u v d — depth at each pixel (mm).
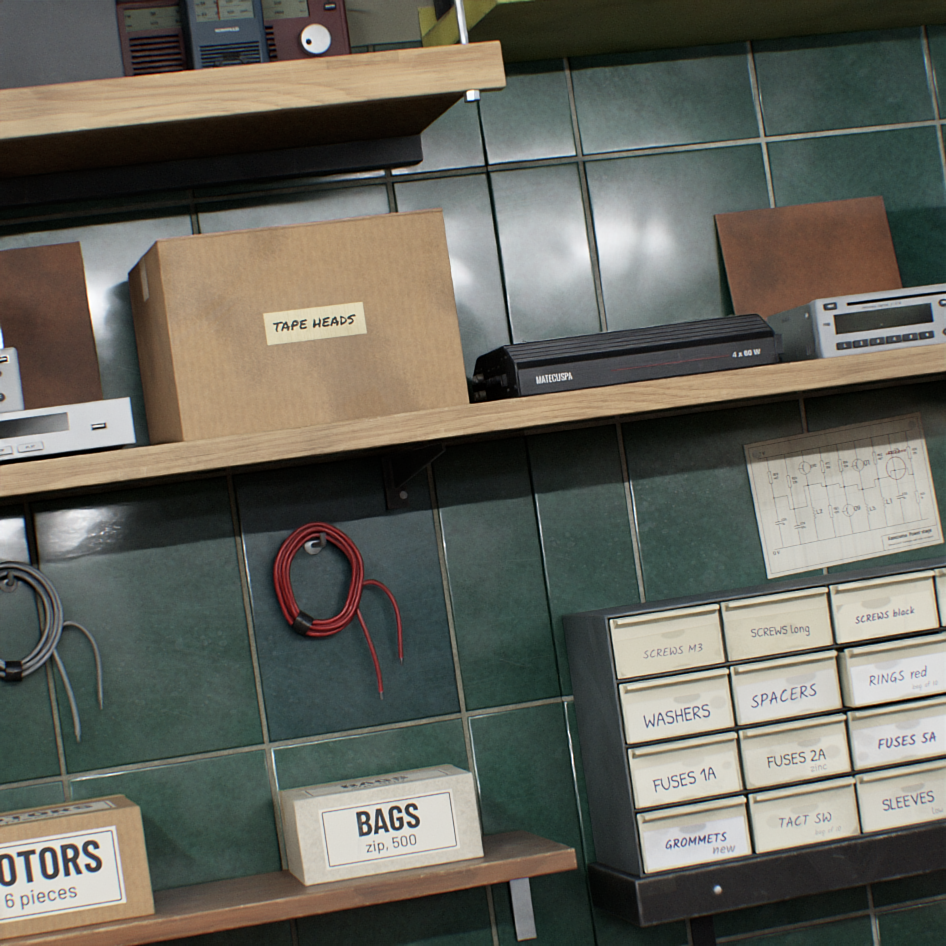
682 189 2596
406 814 2342
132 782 2437
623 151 2584
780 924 2580
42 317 2425
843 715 2424
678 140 2598
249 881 2407
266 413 2217
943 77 2672
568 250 2564
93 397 2419
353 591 2470
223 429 2207
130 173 2441
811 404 2617
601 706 2441
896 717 2451
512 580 2537
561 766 2538
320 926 2473
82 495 2441
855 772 2443
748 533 2594
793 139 2629
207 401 2205
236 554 2473
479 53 2173
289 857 2419
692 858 2395
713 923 2560
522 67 2563
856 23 2601
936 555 2641
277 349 2223
